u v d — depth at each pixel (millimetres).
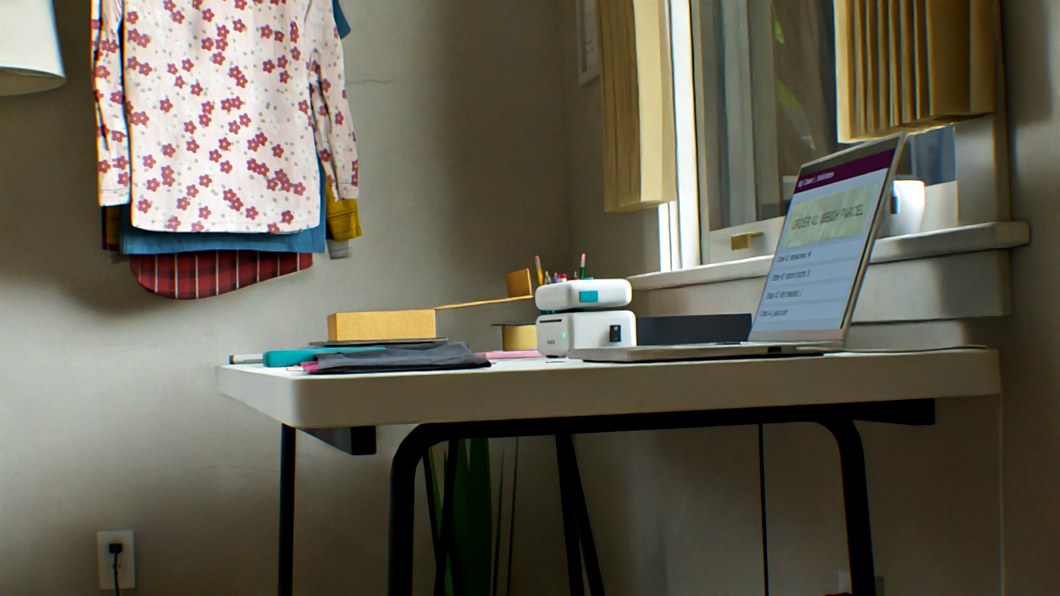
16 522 3266
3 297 3270
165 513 3329
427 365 1610
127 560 3279
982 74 1695
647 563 3045
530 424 1666
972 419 1834
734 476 2585
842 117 1936
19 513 3267
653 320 2157
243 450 3366
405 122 3453
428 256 3457
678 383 1567
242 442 3366
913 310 1933
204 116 3036
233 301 3369
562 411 1542
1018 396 1734
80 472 3295
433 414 1516
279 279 3390
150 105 3005
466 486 3333
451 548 3287
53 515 3282
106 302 3314
